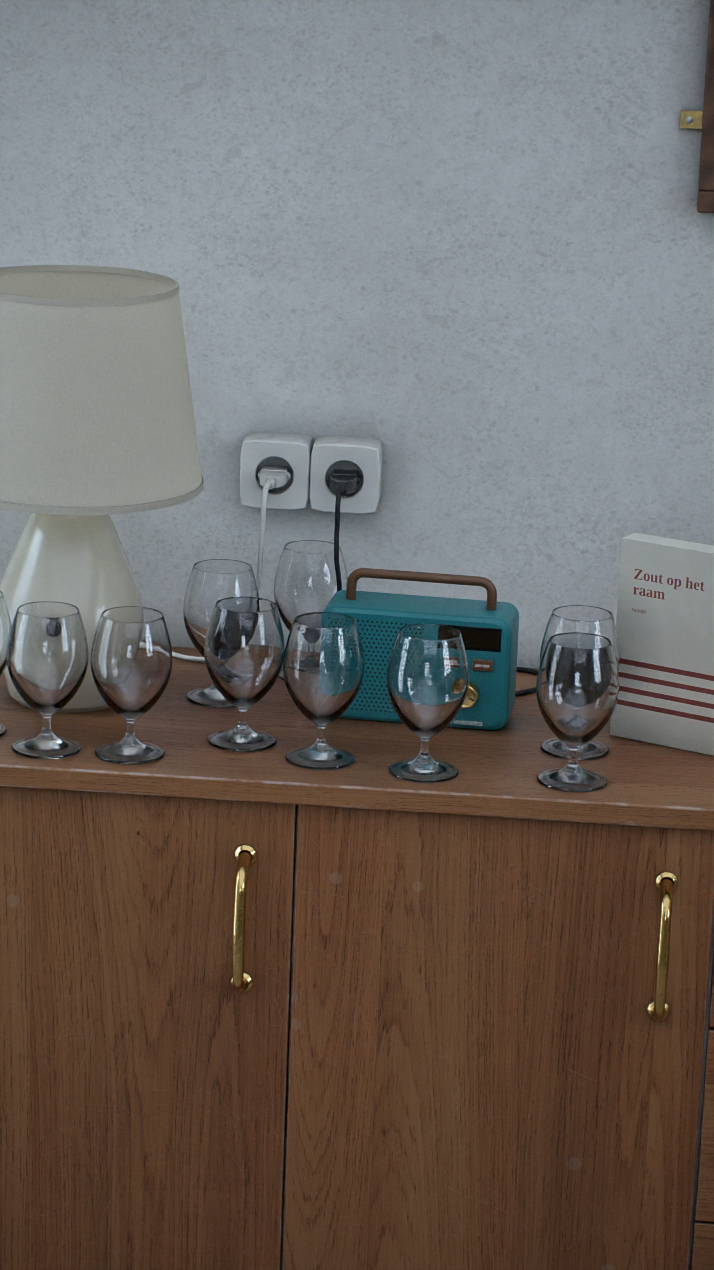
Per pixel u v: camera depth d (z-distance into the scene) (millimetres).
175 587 3471
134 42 3323
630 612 3188
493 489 3413
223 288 3381
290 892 3090
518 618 3255
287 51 3312
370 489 3380
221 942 3109
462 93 3308
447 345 3377
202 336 3397
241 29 3310
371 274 3364
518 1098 3125
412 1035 3117
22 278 3261
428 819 3059
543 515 3415
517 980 3093
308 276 3370
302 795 3050
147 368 3118
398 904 3083
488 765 3121
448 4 3285
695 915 3061
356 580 3242
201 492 3441
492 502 3416
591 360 3368
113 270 3268
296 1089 3142
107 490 3109
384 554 3441
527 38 3288
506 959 3088
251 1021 3128
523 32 3286
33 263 3392
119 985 3130
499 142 3317
